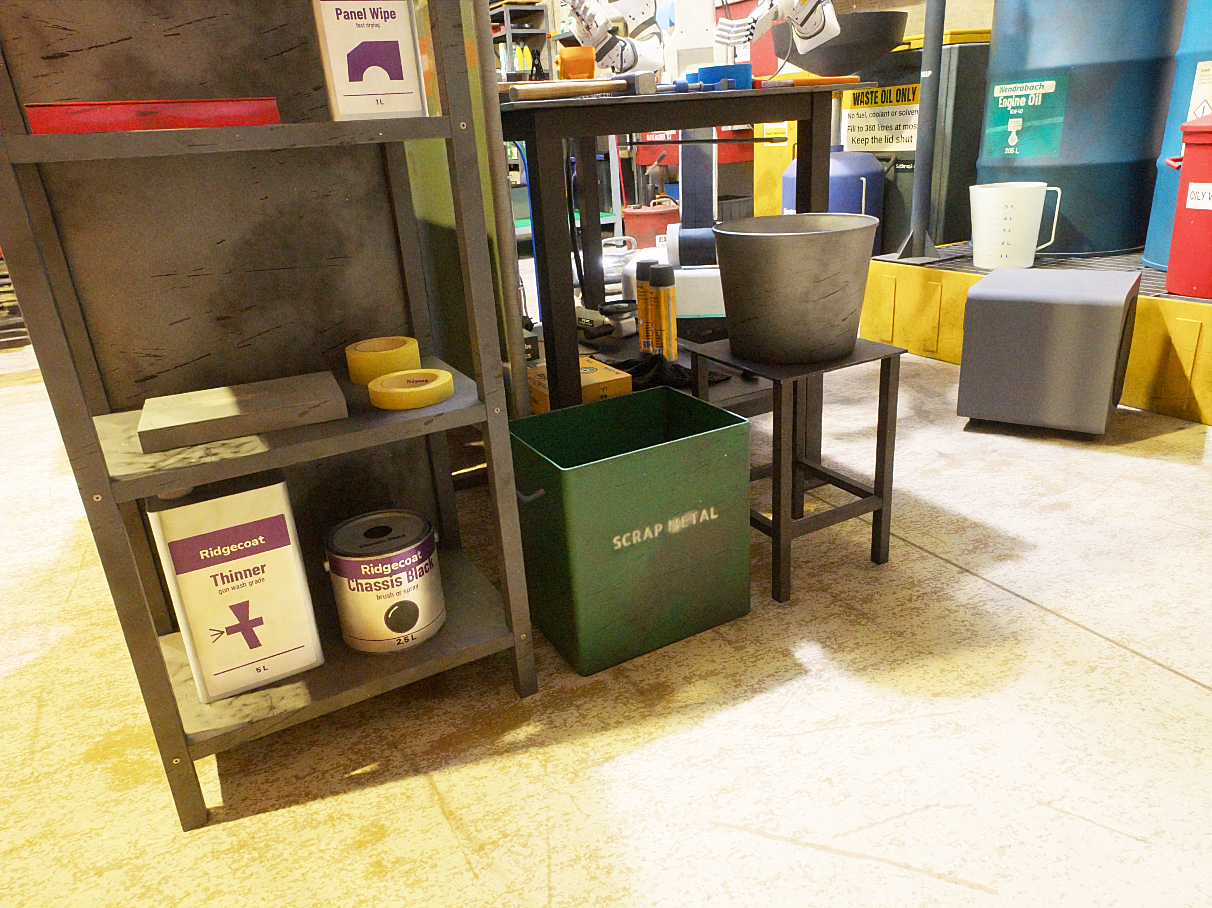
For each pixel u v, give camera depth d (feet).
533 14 25.090
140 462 3.278
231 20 3.786
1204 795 3.447
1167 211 8.199
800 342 4.602
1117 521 5.634
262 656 3.821
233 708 3.718
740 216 16.905
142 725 4.281
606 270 12.614
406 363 4.128
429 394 3.719
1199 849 3.211
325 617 4.372
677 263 8.804
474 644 4.051
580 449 4.969
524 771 3.787
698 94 4.887
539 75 7.250
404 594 3.954
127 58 3.647
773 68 16.202
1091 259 9.229
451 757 3.903
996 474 6.448
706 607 4.664
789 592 4.947
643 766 3.768
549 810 3.564
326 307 4.319
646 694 4.236
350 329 4.408
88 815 3.731
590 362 6.464
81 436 2.995
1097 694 4.043
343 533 4.121
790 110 5.480
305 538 4.607
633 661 4.501
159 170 3.812
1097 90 8.693
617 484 4.135
